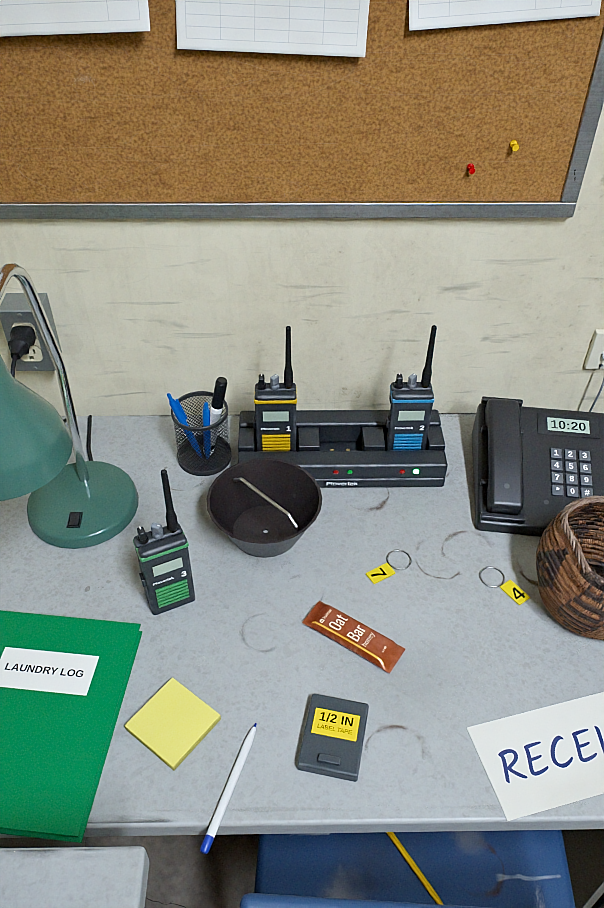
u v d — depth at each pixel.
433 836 1.075
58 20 0.869
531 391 1.299
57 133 0.978
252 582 1.030
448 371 1.267
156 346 1.223
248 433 1.154
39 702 0.887
